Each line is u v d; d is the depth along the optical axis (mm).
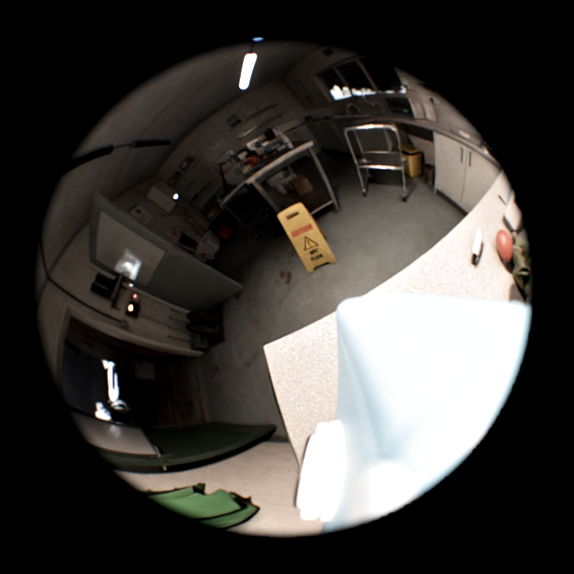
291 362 256
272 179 2018
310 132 2147
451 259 147
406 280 198
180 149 1952
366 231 1234
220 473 280
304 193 1661
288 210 976
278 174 1969
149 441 273
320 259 1286
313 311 1233
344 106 1002
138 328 1141
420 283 180
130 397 5075
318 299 1253
